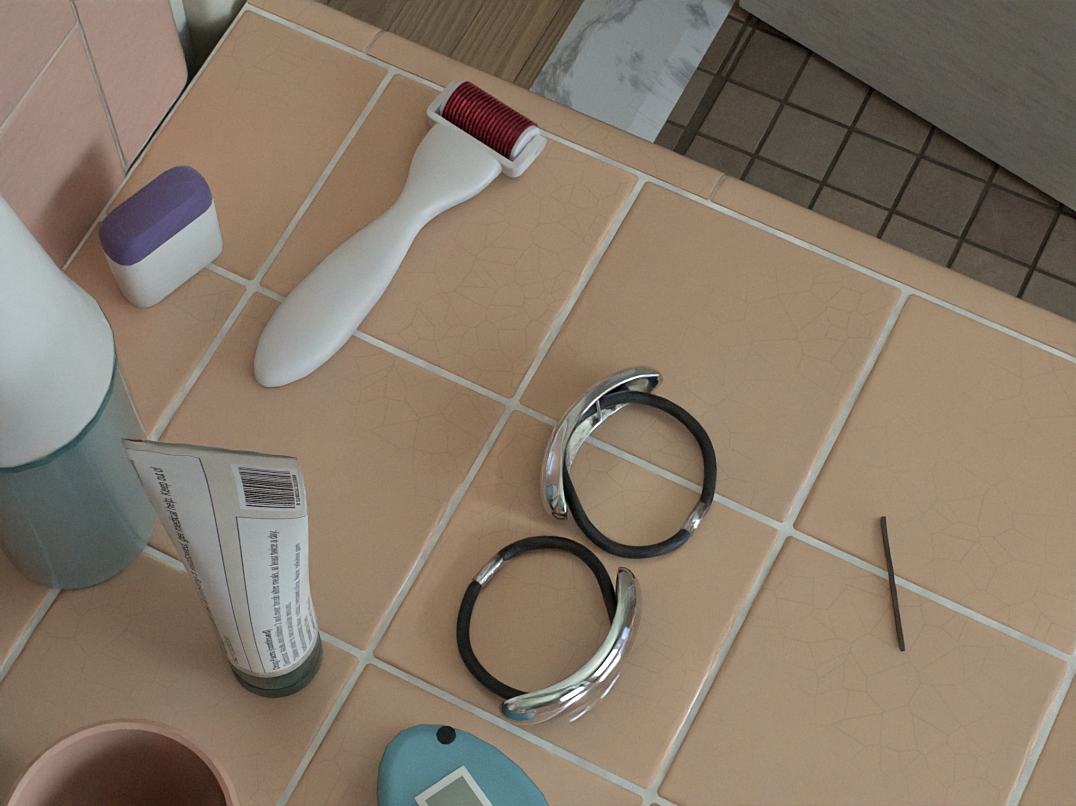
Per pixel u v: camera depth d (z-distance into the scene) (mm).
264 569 729
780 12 1857
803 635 826
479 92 909
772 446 858
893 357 874
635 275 891
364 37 942
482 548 842
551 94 1865
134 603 834
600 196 907
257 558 724
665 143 1849
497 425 865
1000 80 1735
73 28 825
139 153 966
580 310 885
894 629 826
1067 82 1684
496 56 1888
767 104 1864
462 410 867
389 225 886
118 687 821
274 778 805
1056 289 1786
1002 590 832
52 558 843
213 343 881
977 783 801
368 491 853
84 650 827
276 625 760
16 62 795
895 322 881
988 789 800
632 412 865
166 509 711
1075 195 1784
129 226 848
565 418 847
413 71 933
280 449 861
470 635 827
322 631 830
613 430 862
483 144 902
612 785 802
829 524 844
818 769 804
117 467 859
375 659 825
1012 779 801
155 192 854
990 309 882
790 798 799
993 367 871
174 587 837
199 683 821
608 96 1862
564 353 877
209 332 883
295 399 870
